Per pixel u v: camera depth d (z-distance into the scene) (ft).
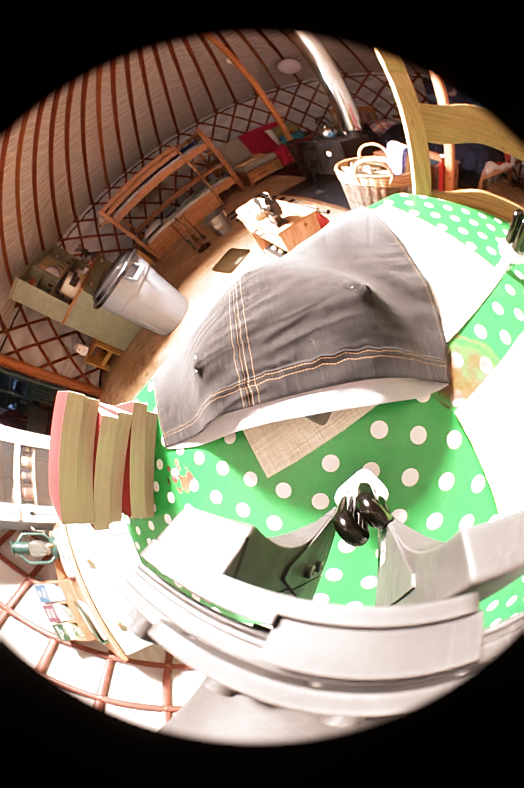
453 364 0.460
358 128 1.720
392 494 0.467
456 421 0.423
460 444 0.399
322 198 4.331
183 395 0.907
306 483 0.599
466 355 0.439
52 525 1.908
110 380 6.927
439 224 0.533
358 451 0.555
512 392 0.307
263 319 0.591
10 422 5.677
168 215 7.455
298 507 0.586
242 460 0.724
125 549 2.102
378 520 0.229
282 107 3.796
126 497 0.750
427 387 0.479
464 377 0.434
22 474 1.772
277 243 3.192
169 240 7.728
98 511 0.626
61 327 6.010
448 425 0.435
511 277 0.321
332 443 0.599
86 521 0.550
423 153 0.332
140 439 0.871
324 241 0.790
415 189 0.600
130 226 7.446
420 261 0.568
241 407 0.569
